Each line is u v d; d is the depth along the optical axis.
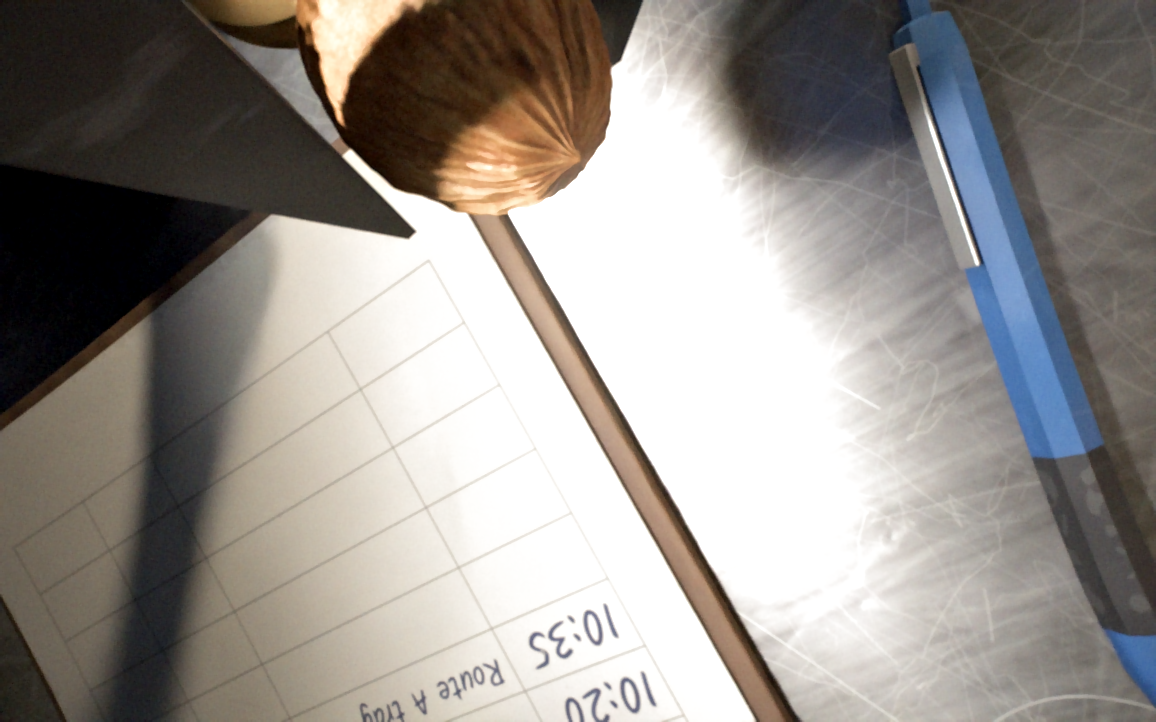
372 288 0.199
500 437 0.193
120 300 0.241
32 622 0.272
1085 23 0.140
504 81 0.081
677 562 0.181
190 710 0.251
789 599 0.177
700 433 0.178
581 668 0.195
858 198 0.157
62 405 0.250
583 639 0.193
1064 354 0.142
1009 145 0.147
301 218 0.084
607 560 0.187
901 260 0.156
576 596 0.192
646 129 0.171
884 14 0.151
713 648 0.180
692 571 0.180
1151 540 0.150
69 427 0.250
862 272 0.160
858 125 0.155
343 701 0.227
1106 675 0.156
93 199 0.237
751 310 0.169
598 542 0.187
